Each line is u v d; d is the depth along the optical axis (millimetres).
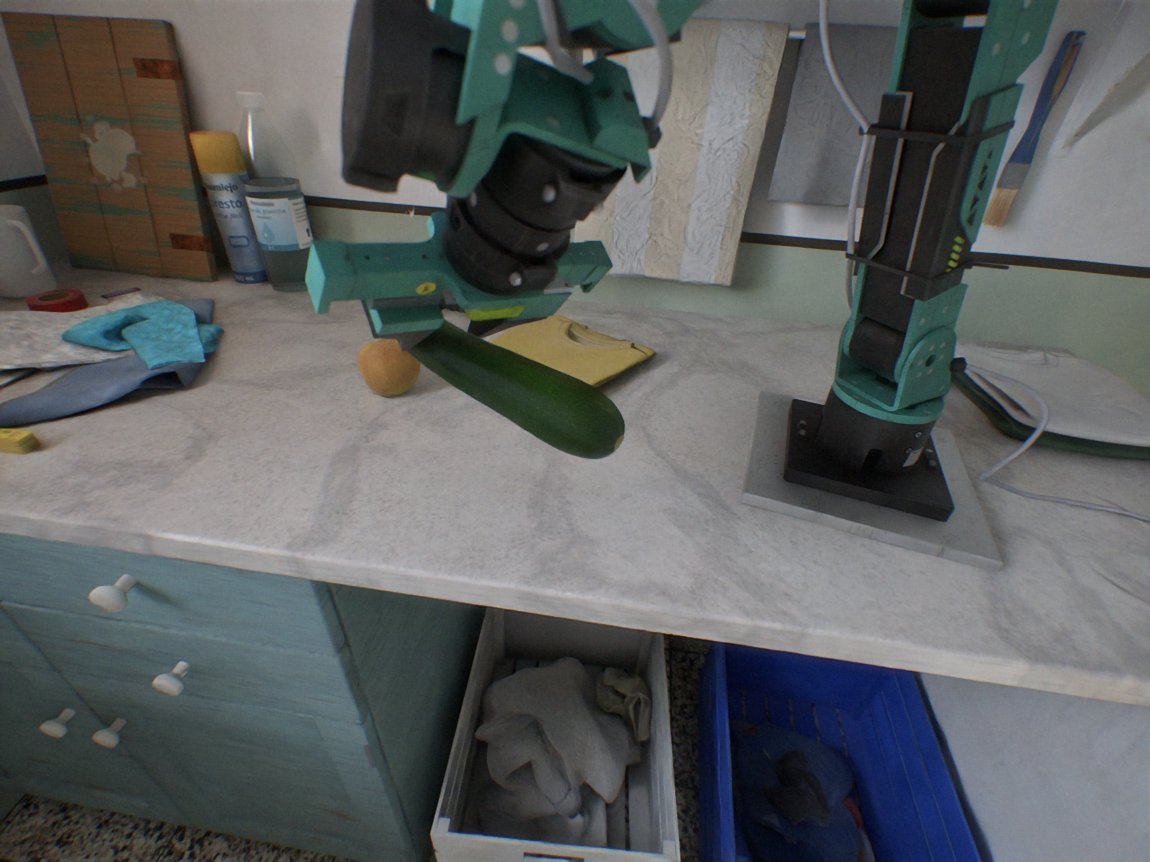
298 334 747
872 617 396
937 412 465
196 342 665
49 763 861
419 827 878
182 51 787
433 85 186
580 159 220
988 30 288
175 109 794
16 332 634
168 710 663
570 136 215
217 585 494
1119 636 393
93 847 948
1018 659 373
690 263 792
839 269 827
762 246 825
